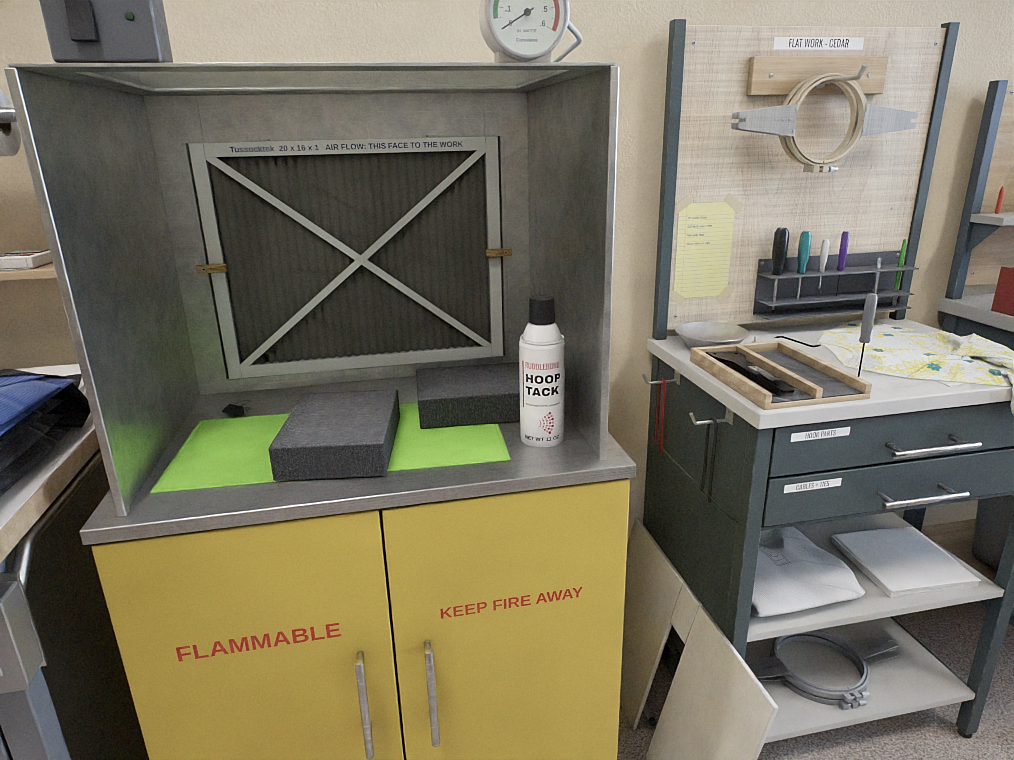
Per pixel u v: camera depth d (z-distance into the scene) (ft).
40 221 3.862
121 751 3.681
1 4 3.494
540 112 3.512
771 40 4.251
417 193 3.753
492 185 3.775
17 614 2.399
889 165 4.709
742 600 3.934
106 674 3.583
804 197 4.656
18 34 3.553
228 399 3.845
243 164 3.500
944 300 5.199
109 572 2.646
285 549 2.771
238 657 2.896
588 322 3.032
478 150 3.698
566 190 3.182
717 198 4.527
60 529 3.232
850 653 5.008
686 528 4.533
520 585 3.077
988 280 5.209
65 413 3.129
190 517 2.632
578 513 3.012
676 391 4.525
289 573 2.812
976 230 4.951
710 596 4.271
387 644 3.034
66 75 2.366
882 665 4.965
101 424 2.509
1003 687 5.280
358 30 3.873
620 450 3.109
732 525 3.911
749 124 4.175
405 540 2.874
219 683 2.919
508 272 4.057
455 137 3.651
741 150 4.450
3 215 3.814
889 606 4.273
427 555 2.922
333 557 2.830
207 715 2.961
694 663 4.332
